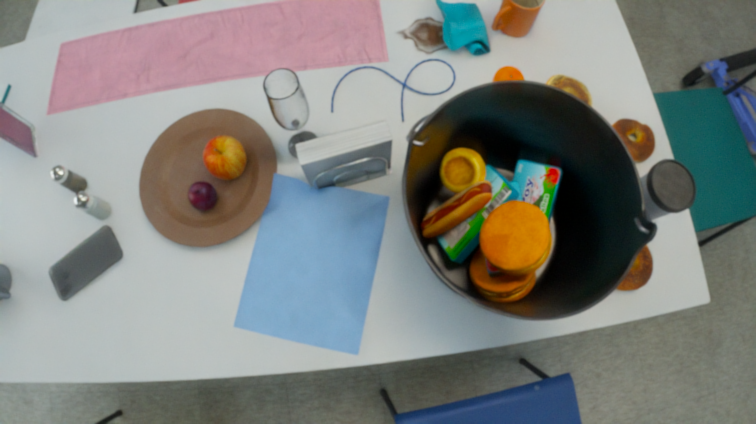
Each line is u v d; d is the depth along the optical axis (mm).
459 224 717
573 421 953
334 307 742
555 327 735
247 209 772
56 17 1268
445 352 724
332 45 882
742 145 1168
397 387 1396
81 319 725
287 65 868
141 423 1340
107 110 842
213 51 878
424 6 914
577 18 916
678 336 1440
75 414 1337
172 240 749
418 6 914
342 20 900
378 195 796
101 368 703
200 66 868
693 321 1454
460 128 679
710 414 1358
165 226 759
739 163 1149
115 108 843
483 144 747
